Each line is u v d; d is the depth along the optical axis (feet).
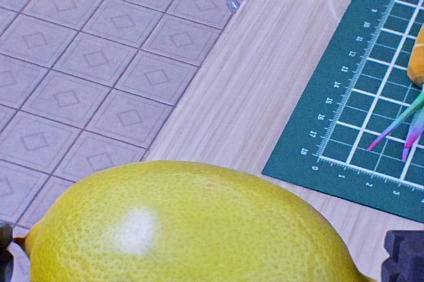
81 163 4.010
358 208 1.055
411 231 0.464
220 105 1.127
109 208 0.409
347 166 1.081
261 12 1.233
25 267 3.675
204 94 1.135
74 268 0.398
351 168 1.080
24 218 3.811
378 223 1.046
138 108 4.234
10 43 4.387
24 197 3.872
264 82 1.158
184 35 4.550
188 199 0.408
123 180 0.427
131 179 0.426
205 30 4.587
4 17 4.484
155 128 4.174
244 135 1.102
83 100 4.227
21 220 3.803
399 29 1.231
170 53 4.466
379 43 1.211
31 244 0.466
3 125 4.089
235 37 1.200
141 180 0.424
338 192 1.056
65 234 0.411
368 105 1.143
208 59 1.180
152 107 4.247
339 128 1.115
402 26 1.235
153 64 4.410
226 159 1.077
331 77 1.165
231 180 0.429
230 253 0.388
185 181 0.421
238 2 1.606
